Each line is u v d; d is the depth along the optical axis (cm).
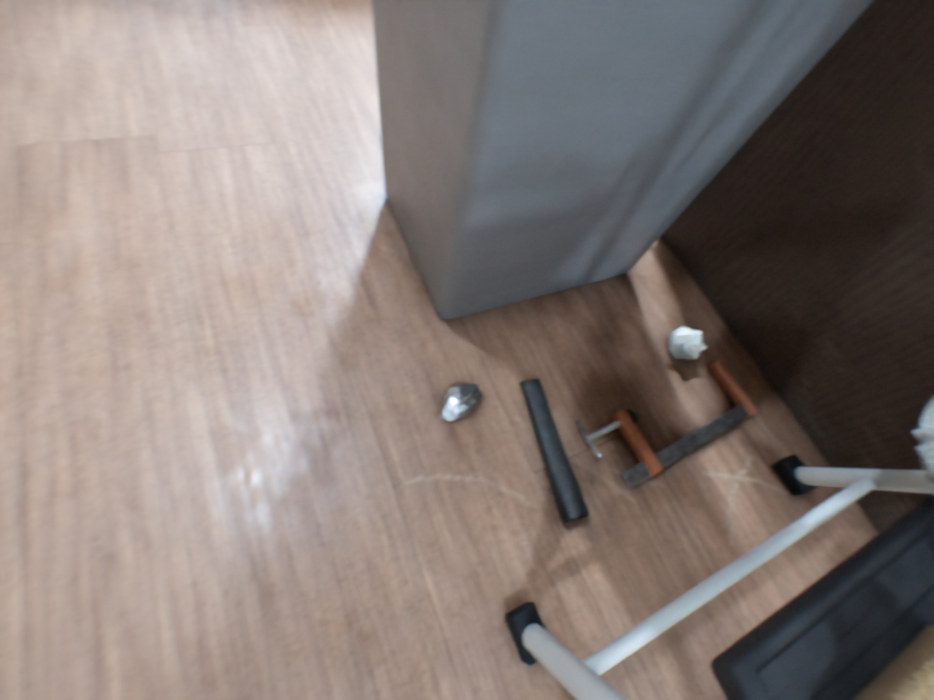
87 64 66.8
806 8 34.9
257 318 53.2
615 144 40.2
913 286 47.7
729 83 39.2
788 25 35.8
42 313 48.0
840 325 55.2
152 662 36.6
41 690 34.4
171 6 77.7
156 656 36.8
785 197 56.9
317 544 43.2
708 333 68.2
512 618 41.8
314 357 52.4
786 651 24.6
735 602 49.4
